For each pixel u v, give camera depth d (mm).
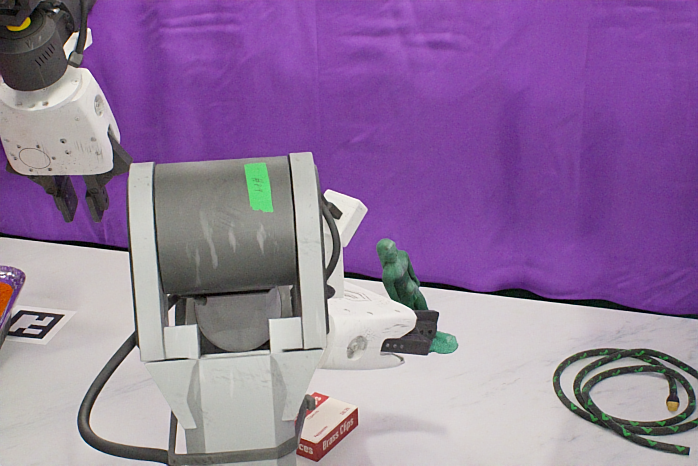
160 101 1389
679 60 1193
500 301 1341
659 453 1072
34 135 1079
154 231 505
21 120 1066
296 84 1332
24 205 1514
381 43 1277
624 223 1290
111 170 1138
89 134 1078
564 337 1264
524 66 1249
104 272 1435
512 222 1331
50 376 1221
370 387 1185
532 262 1345
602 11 1197
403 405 1154
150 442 1109
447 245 1362
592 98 1238
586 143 1260
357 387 1186
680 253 1273
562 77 1236
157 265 509
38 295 1385
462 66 1266
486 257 1343
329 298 867
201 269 512
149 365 500
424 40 1268
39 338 1293
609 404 1146
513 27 1227
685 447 1067
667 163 1240
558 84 1242
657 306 1306
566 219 1300
